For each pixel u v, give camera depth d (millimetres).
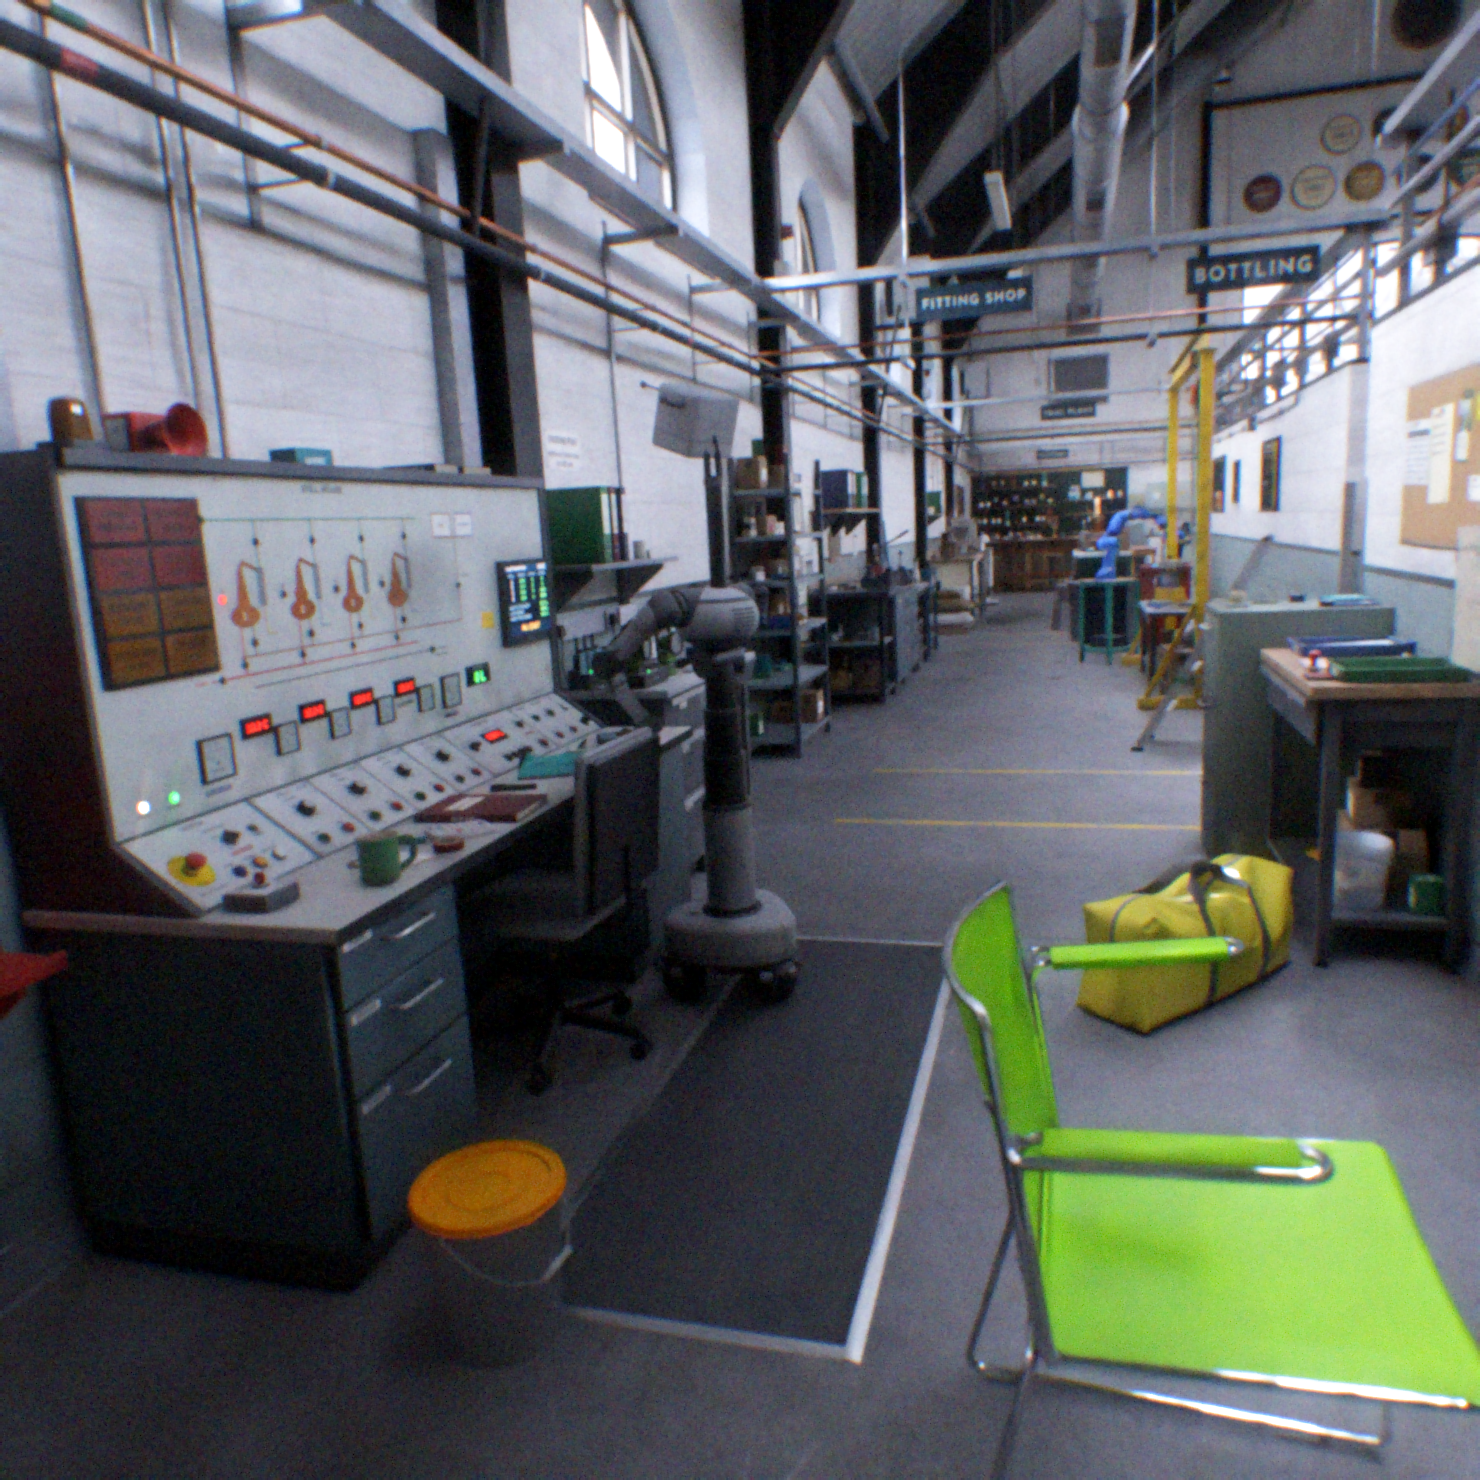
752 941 3340
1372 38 20263
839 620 9277
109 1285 2263
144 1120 2244
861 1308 2075
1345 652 3889
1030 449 23157
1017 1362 1928
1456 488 3431
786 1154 2598
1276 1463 1698
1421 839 3623
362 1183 2151
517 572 3687
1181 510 22593
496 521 3598
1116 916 3148
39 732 2127
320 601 2750
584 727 3885
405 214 3127
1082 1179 1584
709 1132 2714
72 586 2055
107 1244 2353
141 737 2219
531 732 3614
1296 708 3681
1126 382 22430
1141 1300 1333
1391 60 20249
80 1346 2091
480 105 3412
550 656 3974
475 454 3805
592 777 2787
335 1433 1852
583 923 2908
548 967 3151
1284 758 4320
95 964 2200
